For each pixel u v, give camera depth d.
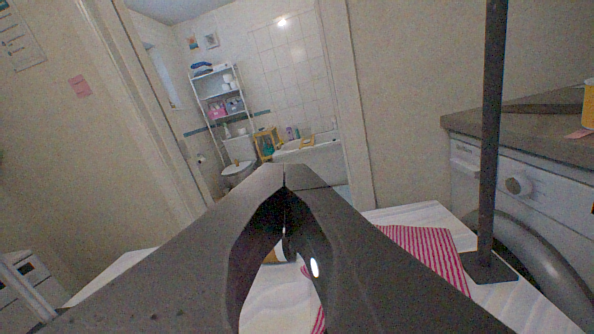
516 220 0.539
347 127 0.772
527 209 0.490
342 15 0.644
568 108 0.483
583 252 0.390
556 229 0.432
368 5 0.643
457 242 0.415
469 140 0.640
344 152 0.859
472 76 0.683
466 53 0.662
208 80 2.856
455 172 0.755
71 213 1.084
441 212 0.507
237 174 2.593
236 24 2.580
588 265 0.387
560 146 0.369
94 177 0.986
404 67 0.693
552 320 0.268
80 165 0.969
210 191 2.760
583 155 0.338
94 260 1.198
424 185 0.834
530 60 0.651
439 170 0.806
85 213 1.074
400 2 0.633
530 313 0.280
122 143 0.905
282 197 0.077
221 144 3.168
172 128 1.004
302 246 0.075
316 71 2.671
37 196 1.066
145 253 0.693
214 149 3.063
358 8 0.649
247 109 2.944
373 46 0.681
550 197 0.426
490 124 0.265
